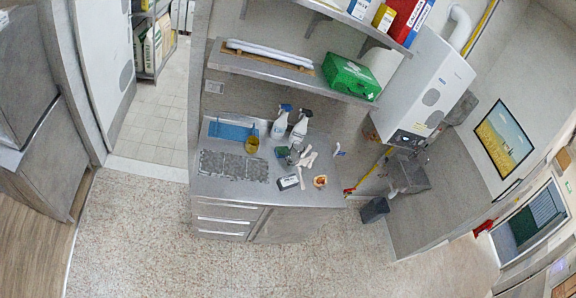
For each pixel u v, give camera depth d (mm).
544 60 610
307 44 1070
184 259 1481
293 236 1594
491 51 1045
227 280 1495
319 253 1900
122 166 1751
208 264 1528
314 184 1257
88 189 1451
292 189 1197
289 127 1471
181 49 3349
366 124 1548
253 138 1263
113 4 1294
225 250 1655
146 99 2391
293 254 1822
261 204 1080
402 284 1864
